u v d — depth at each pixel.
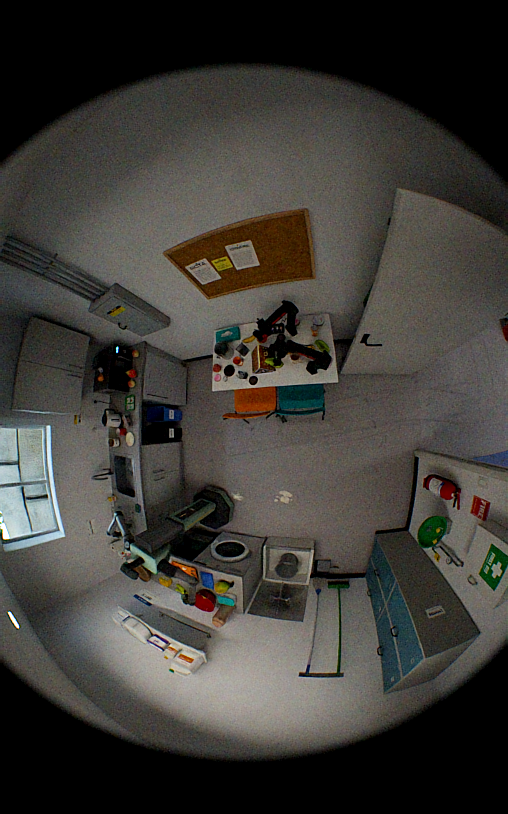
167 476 2.318
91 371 1.865
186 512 1.856
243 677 0.572
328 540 1.996
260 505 2.323
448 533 0.836
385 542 1.509
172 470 2.422
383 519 1.792
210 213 0.611
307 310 1.511
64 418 1.530
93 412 1.901
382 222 0.520
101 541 1.698
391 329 0.955
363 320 0.935
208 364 2.704
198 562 1.694
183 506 2.647
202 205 0.558
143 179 0.345
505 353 1.103
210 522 2.258
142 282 1.054
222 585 1.379
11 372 0.924
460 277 0.350
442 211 0.155
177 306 1.417
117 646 0.637
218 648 0.898
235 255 0.906
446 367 1.611
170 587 1.677
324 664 0.606
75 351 1.399
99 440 1.961
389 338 1.076
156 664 0.584
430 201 0.151
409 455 1.762
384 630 0.681
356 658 0.564
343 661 0.580
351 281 1.060
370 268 0.888
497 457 0.981
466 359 1.473
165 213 0.566
